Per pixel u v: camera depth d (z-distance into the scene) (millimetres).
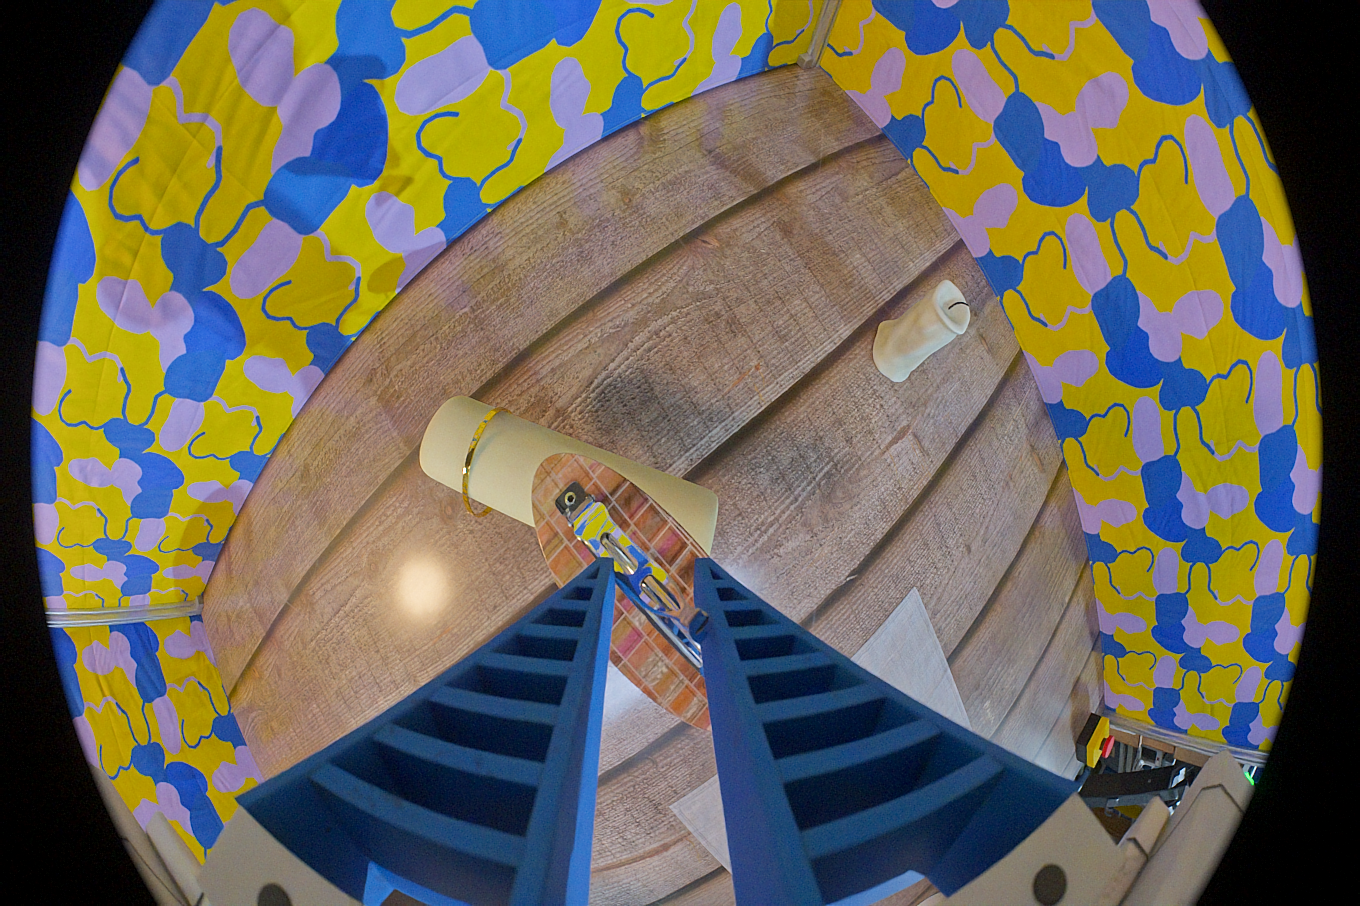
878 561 350
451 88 218
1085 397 311
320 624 303
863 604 344
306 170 163
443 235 348
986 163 306
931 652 341
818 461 358
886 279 388
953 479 365
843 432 363
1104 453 300
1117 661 309
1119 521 292
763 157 398
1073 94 142
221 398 201
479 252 365
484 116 266
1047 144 211
